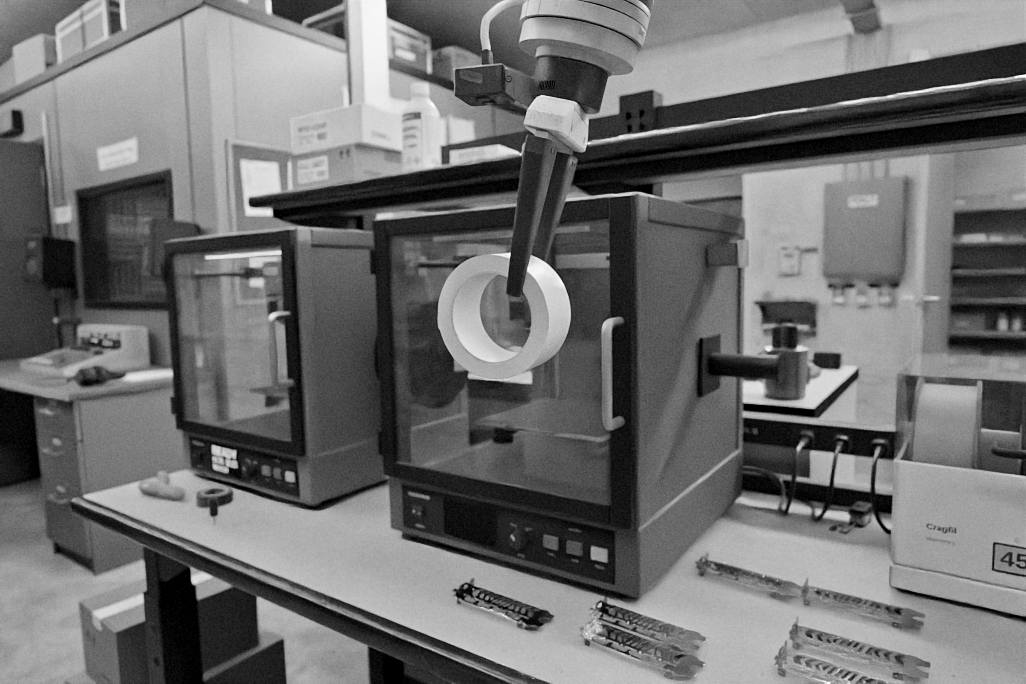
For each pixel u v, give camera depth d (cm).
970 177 690.1
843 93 102.6
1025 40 367.0
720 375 89.4
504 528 83.8
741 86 460.8
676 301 80.7
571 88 49.7
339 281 110.4
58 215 386.9
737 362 87.2
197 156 296.2
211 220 294.3
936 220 348.9
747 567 84.0
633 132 122.5
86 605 146.9
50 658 203.0
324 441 109.1
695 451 88.8
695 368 87.4
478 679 63.3
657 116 120.3
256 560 89.3
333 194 127.9
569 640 67.9
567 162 56.1
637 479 72.5
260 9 318.8
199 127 293.2
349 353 112.9
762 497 110.4
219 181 291.6
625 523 72.5
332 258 109.0
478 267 55.0
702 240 87.8
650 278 73.8
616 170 99.5
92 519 112.1
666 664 61.9
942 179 358.3
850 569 82.7
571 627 70.4
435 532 91.0
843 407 147.0
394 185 118.2
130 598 150.0
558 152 56.1
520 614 71.8
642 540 73.8
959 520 71.7
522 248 50.9
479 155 113.3
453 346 57.4
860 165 419.3
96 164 353.9
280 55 314.7
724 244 87.0
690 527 87.1
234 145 295.6
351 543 94.6
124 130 332.8
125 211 583.1
